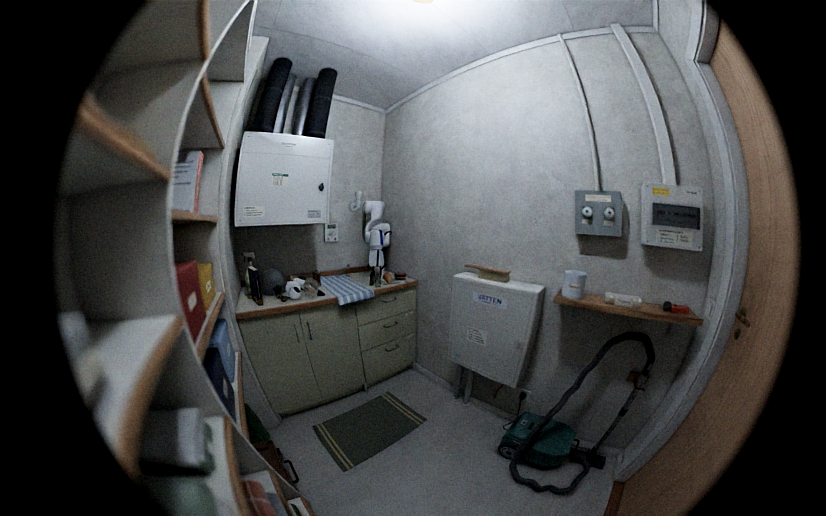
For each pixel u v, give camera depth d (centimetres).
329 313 111.7
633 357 54.5
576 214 73.8
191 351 22.6
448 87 122.5
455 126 123.1
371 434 92.6
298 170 101.4
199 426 14.3
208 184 56.7
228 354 54.3
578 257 79.1
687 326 34.7
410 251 163.8
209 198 58.3
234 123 60.2
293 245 137.3
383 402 124.5
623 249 62.6
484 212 115.2
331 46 79.7
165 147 15.6
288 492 29.8
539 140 86.3
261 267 119.9
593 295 72.0
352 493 47.6
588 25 41.0
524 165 94.6
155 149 13.5
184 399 17.1
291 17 45.7
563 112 73.5
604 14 27.8
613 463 37.6
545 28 56.8
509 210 104.0
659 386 39.2
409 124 155.4
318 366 105.8
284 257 132.7
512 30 66.2
